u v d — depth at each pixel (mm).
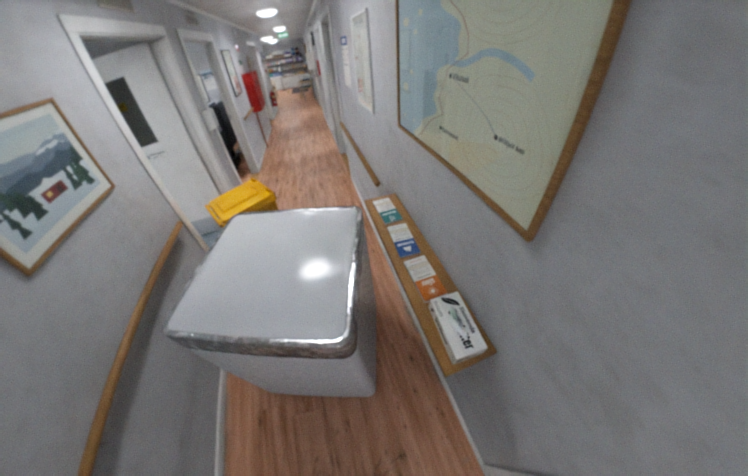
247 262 913
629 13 188
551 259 425
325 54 2949
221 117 3168
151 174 1154
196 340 664
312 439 1145
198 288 812
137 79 1414
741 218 145
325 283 829
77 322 574
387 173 1453
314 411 1265
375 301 1723
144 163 1102
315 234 1028
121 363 648
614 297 306
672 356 224
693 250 194
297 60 10369
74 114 670
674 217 210
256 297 786
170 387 908
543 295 464
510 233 530
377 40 999
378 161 1597
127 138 979
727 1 107
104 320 687
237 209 1614
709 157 163
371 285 1457
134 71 1370
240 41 3724
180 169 2011
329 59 3009
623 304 292
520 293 538
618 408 306
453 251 850
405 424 1206
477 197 626
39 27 482
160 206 1211
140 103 1527
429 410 1258
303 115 6342
